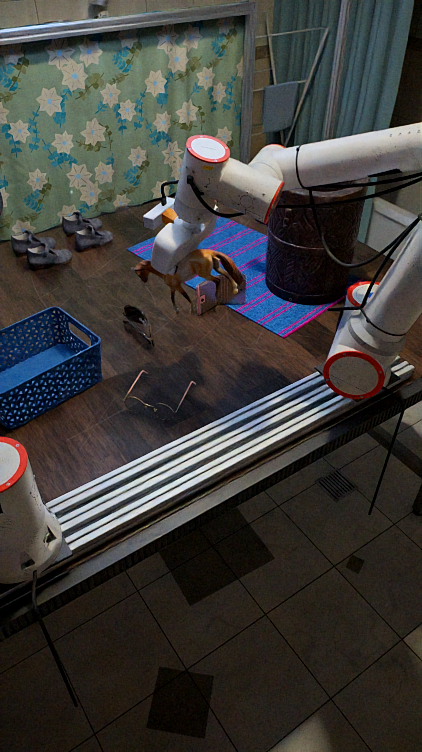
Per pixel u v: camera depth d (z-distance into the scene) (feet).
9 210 6.044
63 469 3.794
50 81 5.537
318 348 4.775
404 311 3.221
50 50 5.374
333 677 5.481
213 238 6.185
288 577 6.259
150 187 6.837
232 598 6.075
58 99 5.659
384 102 8.087
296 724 5.176
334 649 5.679
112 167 6.390
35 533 3.004
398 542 6.594
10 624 3.071
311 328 4.985
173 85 6.305
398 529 6.725
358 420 4.159
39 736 5.096
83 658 5.604
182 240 3.589
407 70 10.509
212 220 3.926
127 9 8.057
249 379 4.478
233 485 3.712
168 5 8.349
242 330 4.959
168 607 5.998
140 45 5.820
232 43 6.382
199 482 3.597
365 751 5.019
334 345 3.648
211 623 5.872
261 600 6.060
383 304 3.266
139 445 3.956
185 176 3.361
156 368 4.573
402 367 4.455
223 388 4.398
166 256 3.587
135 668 5.536
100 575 3.308
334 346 3.634
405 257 3.083
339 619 5.908
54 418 4.149
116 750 5.017
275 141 10.343
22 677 5.470
